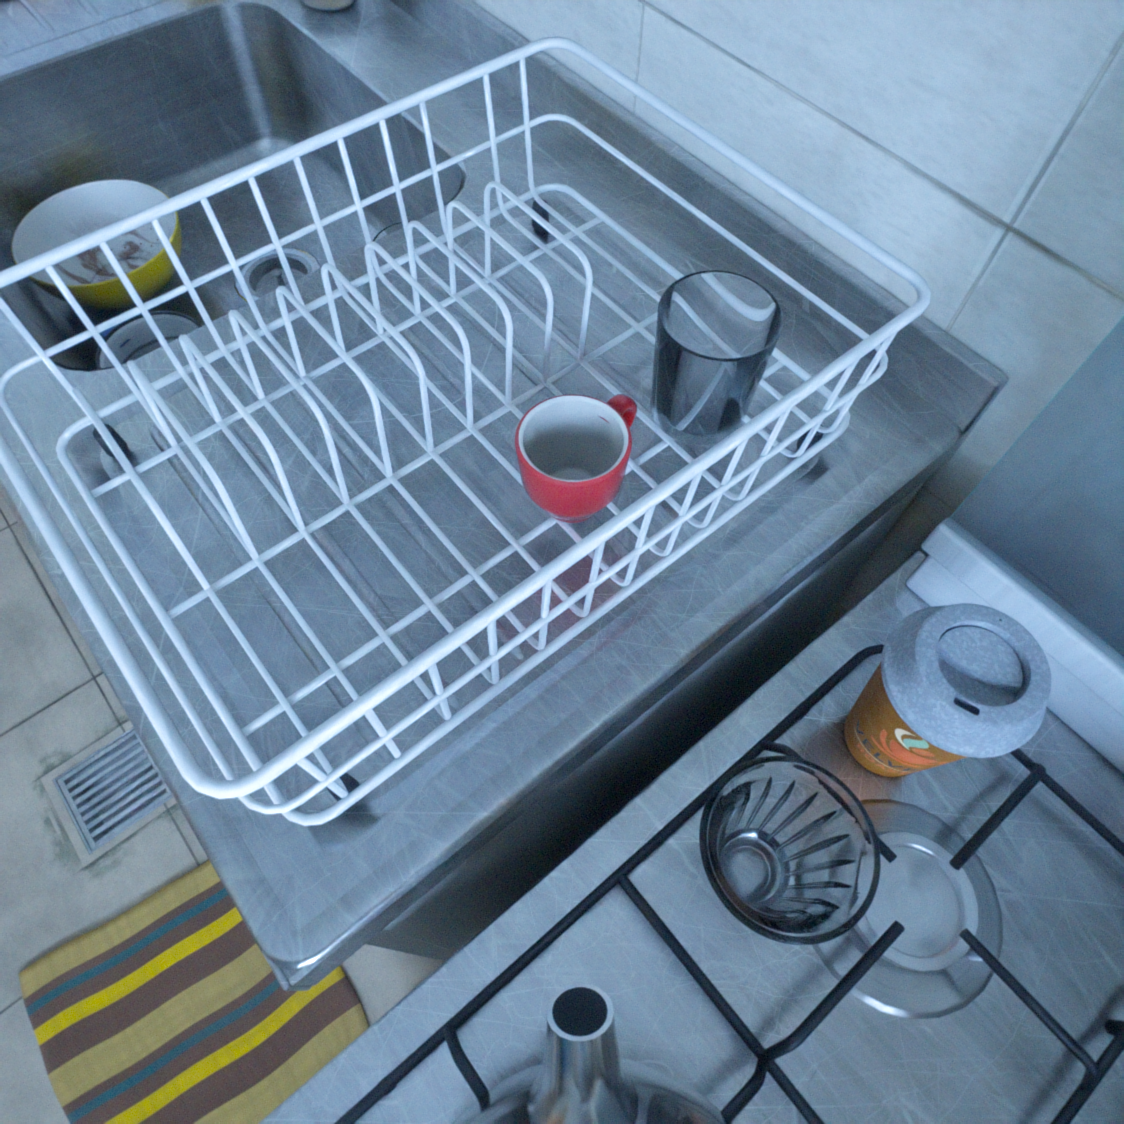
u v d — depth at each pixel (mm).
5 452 342
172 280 782
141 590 423
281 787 391
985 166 415
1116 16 336
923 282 401
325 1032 1082
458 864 405
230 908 1158
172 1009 1096
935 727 357
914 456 495
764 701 478
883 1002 398
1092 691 439
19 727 1296
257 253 480
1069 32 353
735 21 485
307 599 450
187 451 500
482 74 495
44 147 742
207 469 374
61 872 1188
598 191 621
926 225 461
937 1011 396
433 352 542
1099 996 403
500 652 352
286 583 455
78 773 1276
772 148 517
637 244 563
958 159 424
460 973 405
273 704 419
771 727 470
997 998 402
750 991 402
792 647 783
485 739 405
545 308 562
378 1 758
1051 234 408
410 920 457
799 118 488
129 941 1134
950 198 440
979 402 485
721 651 510
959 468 545
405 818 385
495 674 378
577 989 271
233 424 508
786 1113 377
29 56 705
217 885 1172
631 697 415
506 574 459
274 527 473
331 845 378
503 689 399
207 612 445
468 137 654
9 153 728
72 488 478
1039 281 427
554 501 408
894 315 498
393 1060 386
